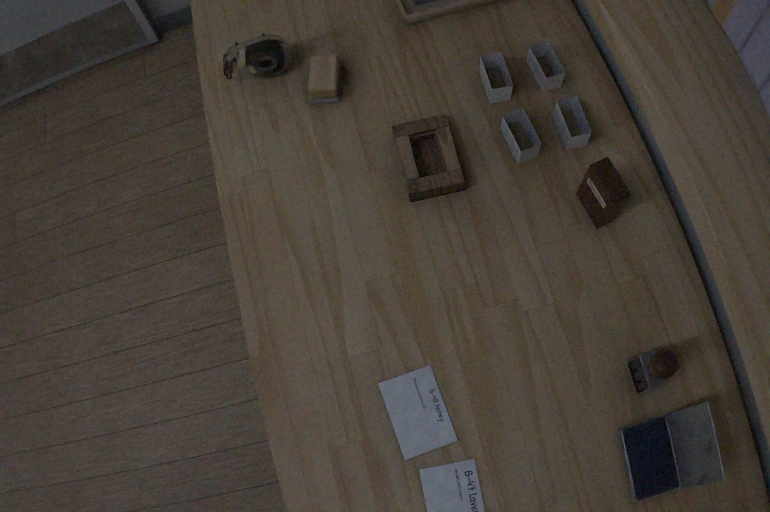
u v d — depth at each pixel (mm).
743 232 312
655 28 357
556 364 730
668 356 623
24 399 1559
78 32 1713
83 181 1757
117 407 1537
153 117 1804
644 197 787
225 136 860
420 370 739
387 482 703
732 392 698
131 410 1532
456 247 785
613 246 769
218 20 930
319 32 904
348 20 907
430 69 869
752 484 658
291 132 853
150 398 1539
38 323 1627
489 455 703
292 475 712
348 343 757
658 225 773
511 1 900
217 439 1496
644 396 708
